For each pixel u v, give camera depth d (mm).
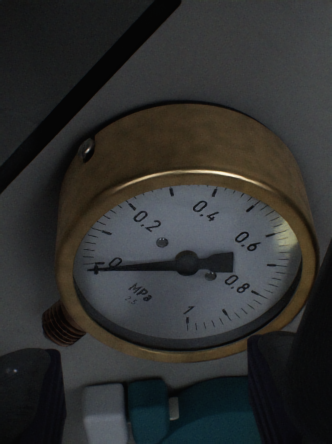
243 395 282
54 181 240
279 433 157
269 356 177
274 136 227
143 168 205
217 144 211
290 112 230
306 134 234
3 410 164
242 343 238
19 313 269
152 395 281
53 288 263
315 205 249
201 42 216
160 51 217
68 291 224
